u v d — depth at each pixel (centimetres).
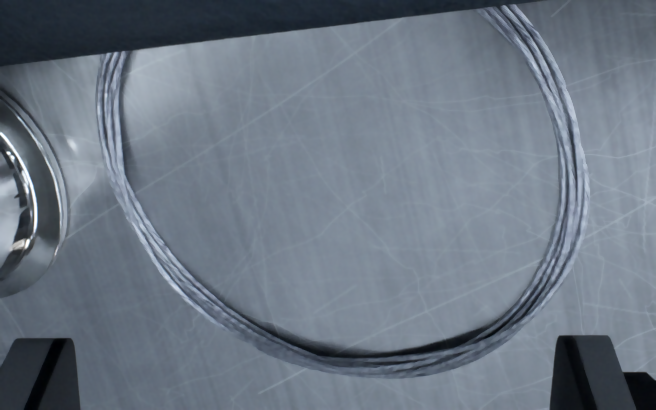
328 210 24.7
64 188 26.3
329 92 23.6
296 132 24.2
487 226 23.8
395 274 24.9
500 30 21.9
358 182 24.2
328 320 25.9
